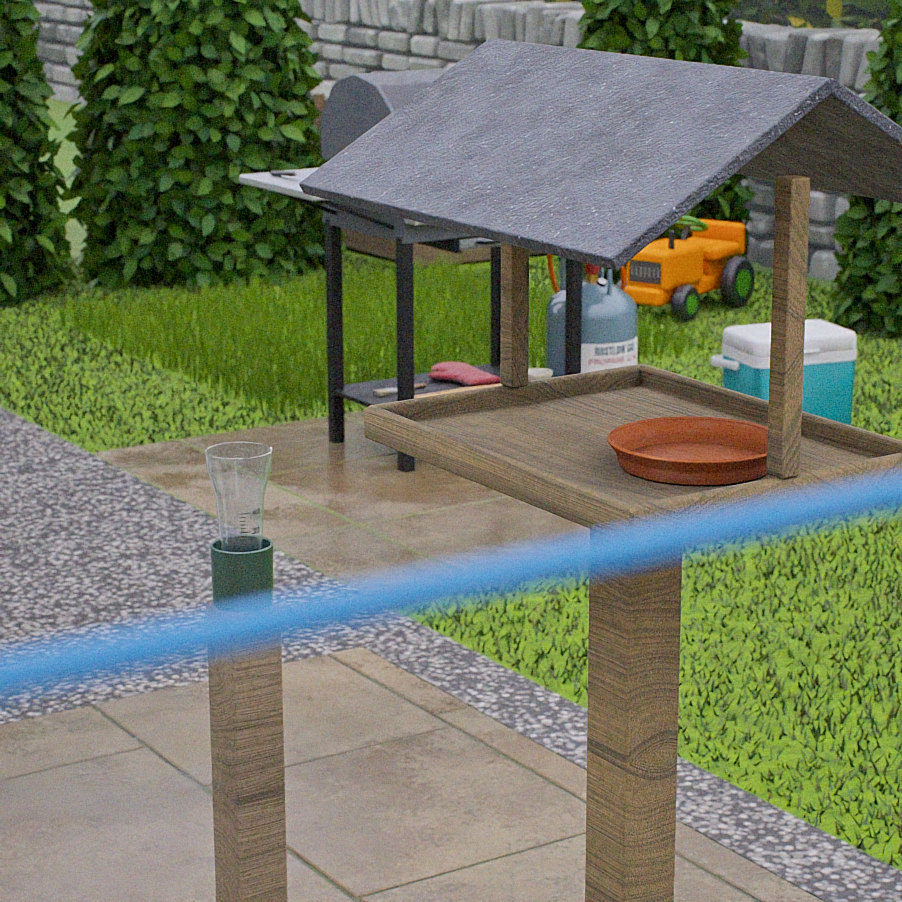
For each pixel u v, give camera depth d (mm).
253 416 7544
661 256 8921
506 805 4452
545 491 1819
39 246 9485
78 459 7017
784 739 4785
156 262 9657
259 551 2743
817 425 1995
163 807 4448
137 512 6450
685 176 1676
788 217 1751
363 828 4349
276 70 9807
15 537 6218
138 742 4787
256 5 9612
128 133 9670
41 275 9534
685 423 1970
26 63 9365
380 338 8388
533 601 5673
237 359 7980
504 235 1737
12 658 210
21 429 7385
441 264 10219
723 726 4832
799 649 5316
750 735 4775
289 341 8443
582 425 2047
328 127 6932
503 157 1847
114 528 6298
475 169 1853
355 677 5146
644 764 2018
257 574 2749
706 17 9675
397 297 6729
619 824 2027
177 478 6788
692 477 1844
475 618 5537
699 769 4630
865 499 264
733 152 1673
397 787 4539
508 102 1934
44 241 9461
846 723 4871
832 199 10043
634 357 7341
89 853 4243
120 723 4881
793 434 1799
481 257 10330
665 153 1721
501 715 4924
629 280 9031
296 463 6950
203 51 9512
